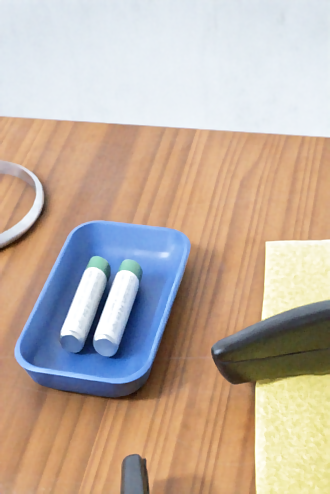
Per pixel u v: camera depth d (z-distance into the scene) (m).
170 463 0.344
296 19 1.128
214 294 0.405
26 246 0.436
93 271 0.397
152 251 0.418
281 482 0.331
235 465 0.342
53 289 0.397
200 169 0.468
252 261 0.418
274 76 1.176
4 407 0.369
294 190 0.451
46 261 0.428
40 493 0.339
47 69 1.239
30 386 0.376
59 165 0.479
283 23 1.135
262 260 0.418
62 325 0.394
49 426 0.361
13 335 0.396
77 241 0.418
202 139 0.486
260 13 1.134
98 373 0.375
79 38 1.204
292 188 0.452
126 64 1.210
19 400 0.371
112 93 1.239
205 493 0.334
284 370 0.359
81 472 0.344
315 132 1.208
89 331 0.391
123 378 0.354
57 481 0.342
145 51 1.194
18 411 0.367
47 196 0.462
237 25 1.148
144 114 1.246
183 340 0.387
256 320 0.392
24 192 0.465
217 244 0.428
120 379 0.354
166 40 1.180
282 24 1.136
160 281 0.410
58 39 1.211
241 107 1.210
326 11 1.115
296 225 0.433
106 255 0.422
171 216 0.444
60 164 0.480
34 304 0.409
